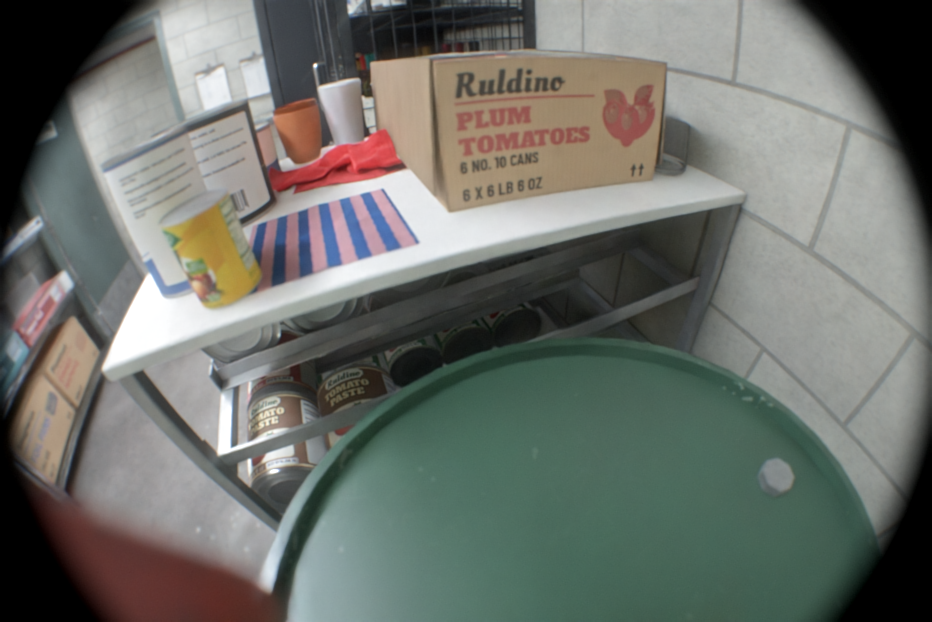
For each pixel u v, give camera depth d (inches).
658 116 17.53
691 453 13.34
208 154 15.91
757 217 19.49
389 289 25.81
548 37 30.96
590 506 12.36
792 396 20.13
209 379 67.72
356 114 27.42
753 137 17.44
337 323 25.82
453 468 14.00
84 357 59.52
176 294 14.32
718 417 14.39
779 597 8.32
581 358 17.74
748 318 22.64
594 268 39.57
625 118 17.10
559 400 16.03
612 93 15.98
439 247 15.20
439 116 14.49
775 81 14.22
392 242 15.78
